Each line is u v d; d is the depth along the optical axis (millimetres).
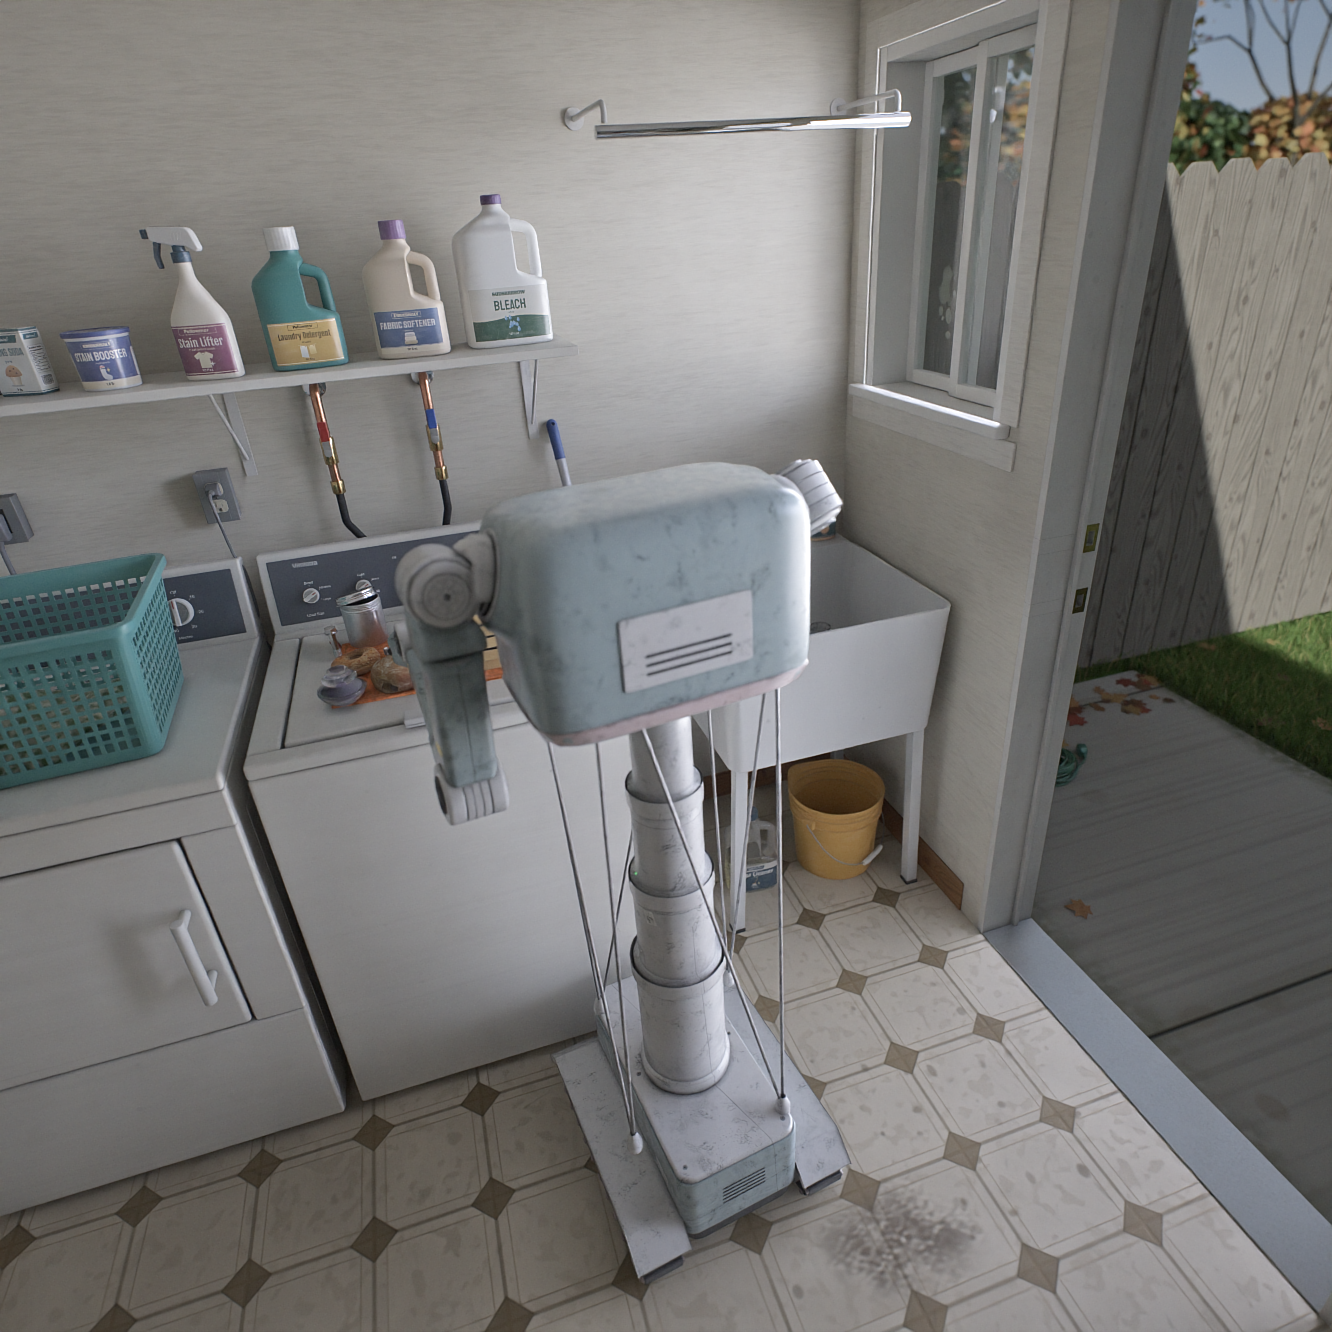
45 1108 1599
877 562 2261
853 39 1954
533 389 1955
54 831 1378
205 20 1604
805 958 2171
